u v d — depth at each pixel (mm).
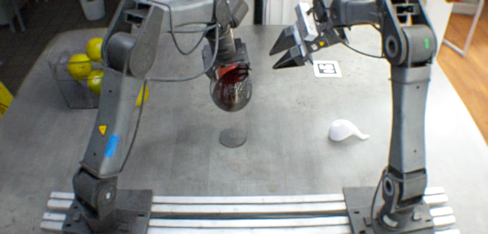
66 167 917
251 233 734
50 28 3155
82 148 968
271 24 1514
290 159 931
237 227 750
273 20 1502
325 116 1046
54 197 799
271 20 1501
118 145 652
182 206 785
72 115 1068
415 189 640
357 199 779
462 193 822
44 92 1156
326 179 880
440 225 728
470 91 2372
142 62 625
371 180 872
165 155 948
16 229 769
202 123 1034
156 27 624
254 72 1207
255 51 1299
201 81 1177
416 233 705
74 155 949
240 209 778
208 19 770
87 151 655
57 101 1119
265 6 1510
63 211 797
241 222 754
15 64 2737
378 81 1163
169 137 996
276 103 1091
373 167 902
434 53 578
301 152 947
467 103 2277
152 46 633
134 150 962
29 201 832
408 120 618
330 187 862
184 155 948
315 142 972
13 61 2773
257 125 1024
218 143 977
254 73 1203
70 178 890
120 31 645
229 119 1044
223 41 869
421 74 587
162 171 909
